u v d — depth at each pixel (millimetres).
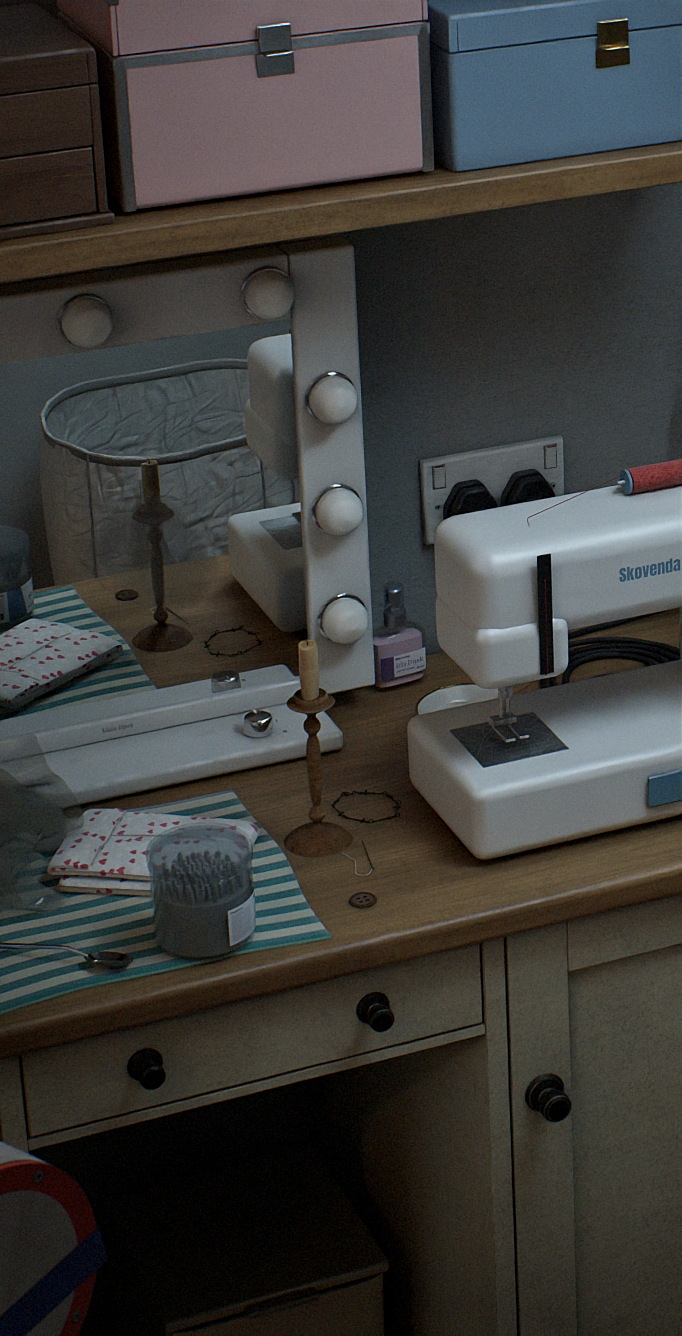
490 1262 2856
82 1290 1300
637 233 3122
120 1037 2606
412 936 2674
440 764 2809
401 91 2724
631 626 3226
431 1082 2927
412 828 2837
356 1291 3016
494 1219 2830
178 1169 3249
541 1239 2860
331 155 2717
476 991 2742
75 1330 1302
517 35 2750
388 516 3107
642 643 3178
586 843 2809
